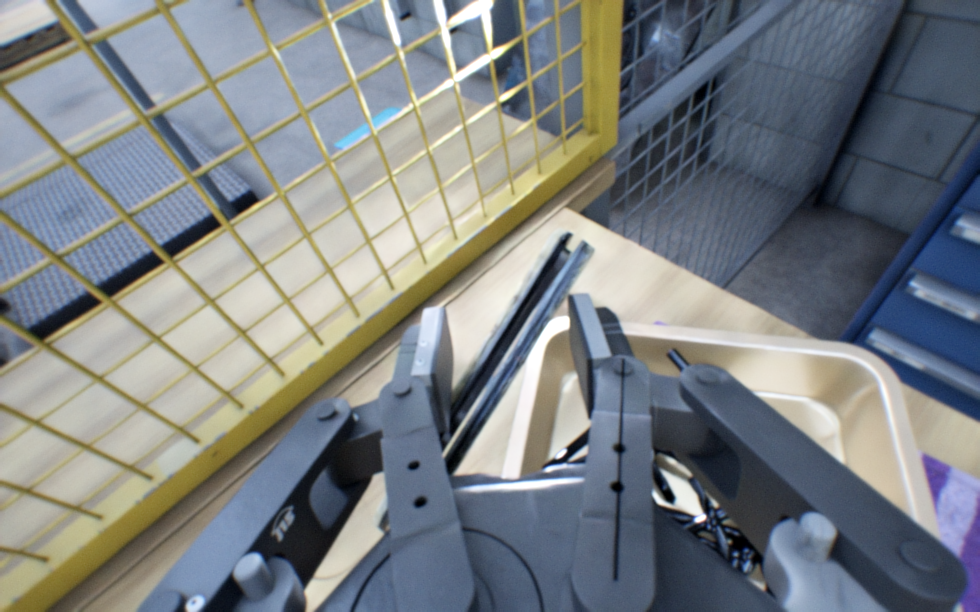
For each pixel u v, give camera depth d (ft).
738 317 1.306
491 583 0.271
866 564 0.258
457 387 0.520
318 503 0.405
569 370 1.264
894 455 0.901
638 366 0.406
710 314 1.326
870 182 5.020
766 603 0.247
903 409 0.936
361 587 0.277
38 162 9.498
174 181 7.641
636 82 4.626
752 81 2.829
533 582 0.268
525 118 5.797
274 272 1.732
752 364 1.103
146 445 1.385
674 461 1.096
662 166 6.349
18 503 1.342
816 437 1.075
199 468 1.236
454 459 0.505
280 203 1.977
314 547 0.366
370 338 1.426
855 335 3.725
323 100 1.018
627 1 4.598
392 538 0.279
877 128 4.670
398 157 2.029
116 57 5.033
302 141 8.276
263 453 1.307
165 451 1.232
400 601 0.241
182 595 0.283
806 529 0.273
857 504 0.281
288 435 0.386
